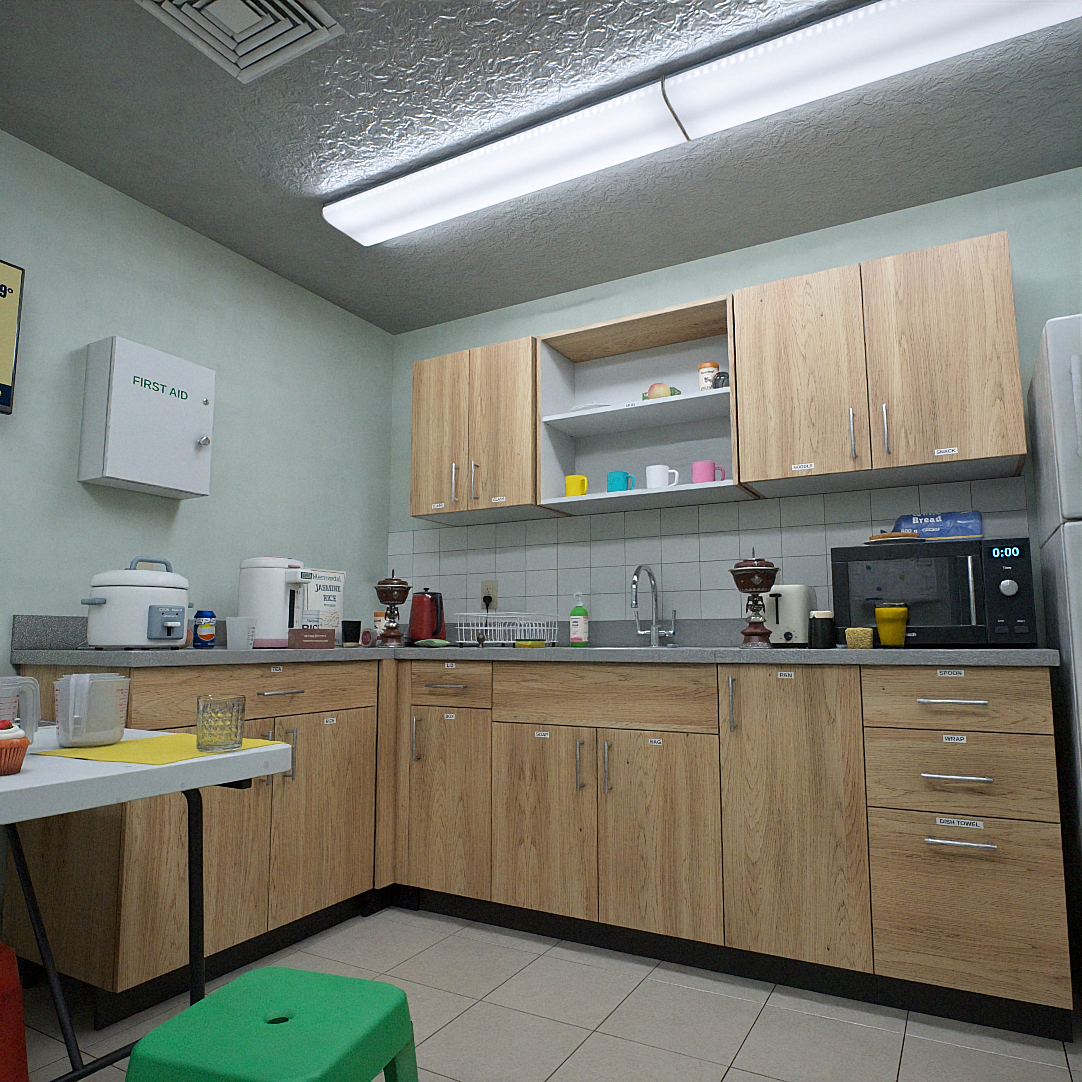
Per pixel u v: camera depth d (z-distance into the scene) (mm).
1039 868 1742
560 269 3041
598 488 3056
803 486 2523
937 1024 1829
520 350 2937
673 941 2204
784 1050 1721
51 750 1331
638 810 2225
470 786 2513
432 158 2333
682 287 2982
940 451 2188
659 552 2908
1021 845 1764
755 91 1967
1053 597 1992
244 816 2129
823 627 2100
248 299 2934
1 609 2111
